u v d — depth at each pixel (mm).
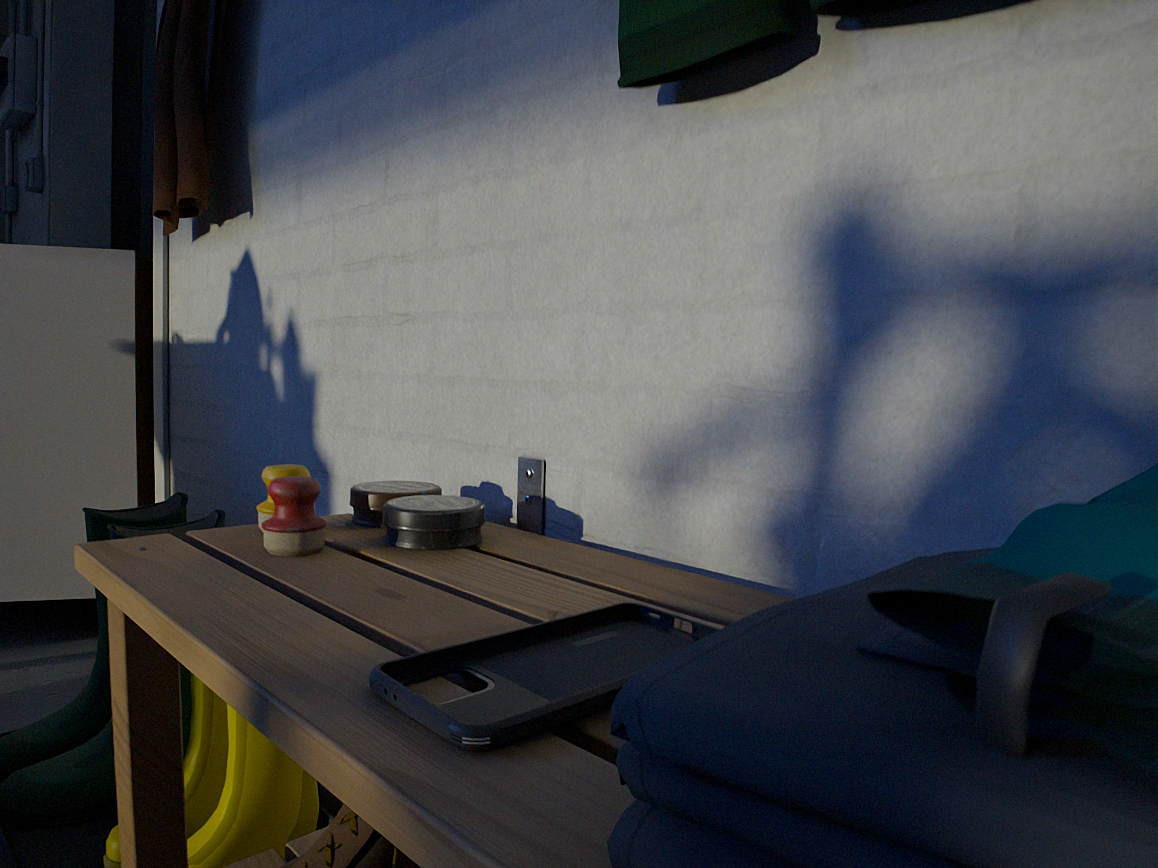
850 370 496
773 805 187
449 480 808
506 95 724
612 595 494
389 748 286
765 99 531
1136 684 164
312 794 874
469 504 631
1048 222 411
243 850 823
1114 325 391
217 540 607
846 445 500
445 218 798
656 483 613
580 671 360
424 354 832
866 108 481
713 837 202
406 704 309
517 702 324
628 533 635
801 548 525
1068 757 163
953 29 441
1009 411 429
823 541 513
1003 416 432
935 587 196
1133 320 385
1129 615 178
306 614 436
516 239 720
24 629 1665
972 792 156
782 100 522
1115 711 169
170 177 1173
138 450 1599
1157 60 372
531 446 716
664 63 531
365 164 907
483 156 751
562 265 679
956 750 169
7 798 934
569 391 678
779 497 536
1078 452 405
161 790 570
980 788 156
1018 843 146
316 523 576
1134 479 295
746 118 543
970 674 188
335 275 965
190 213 1202
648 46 540
